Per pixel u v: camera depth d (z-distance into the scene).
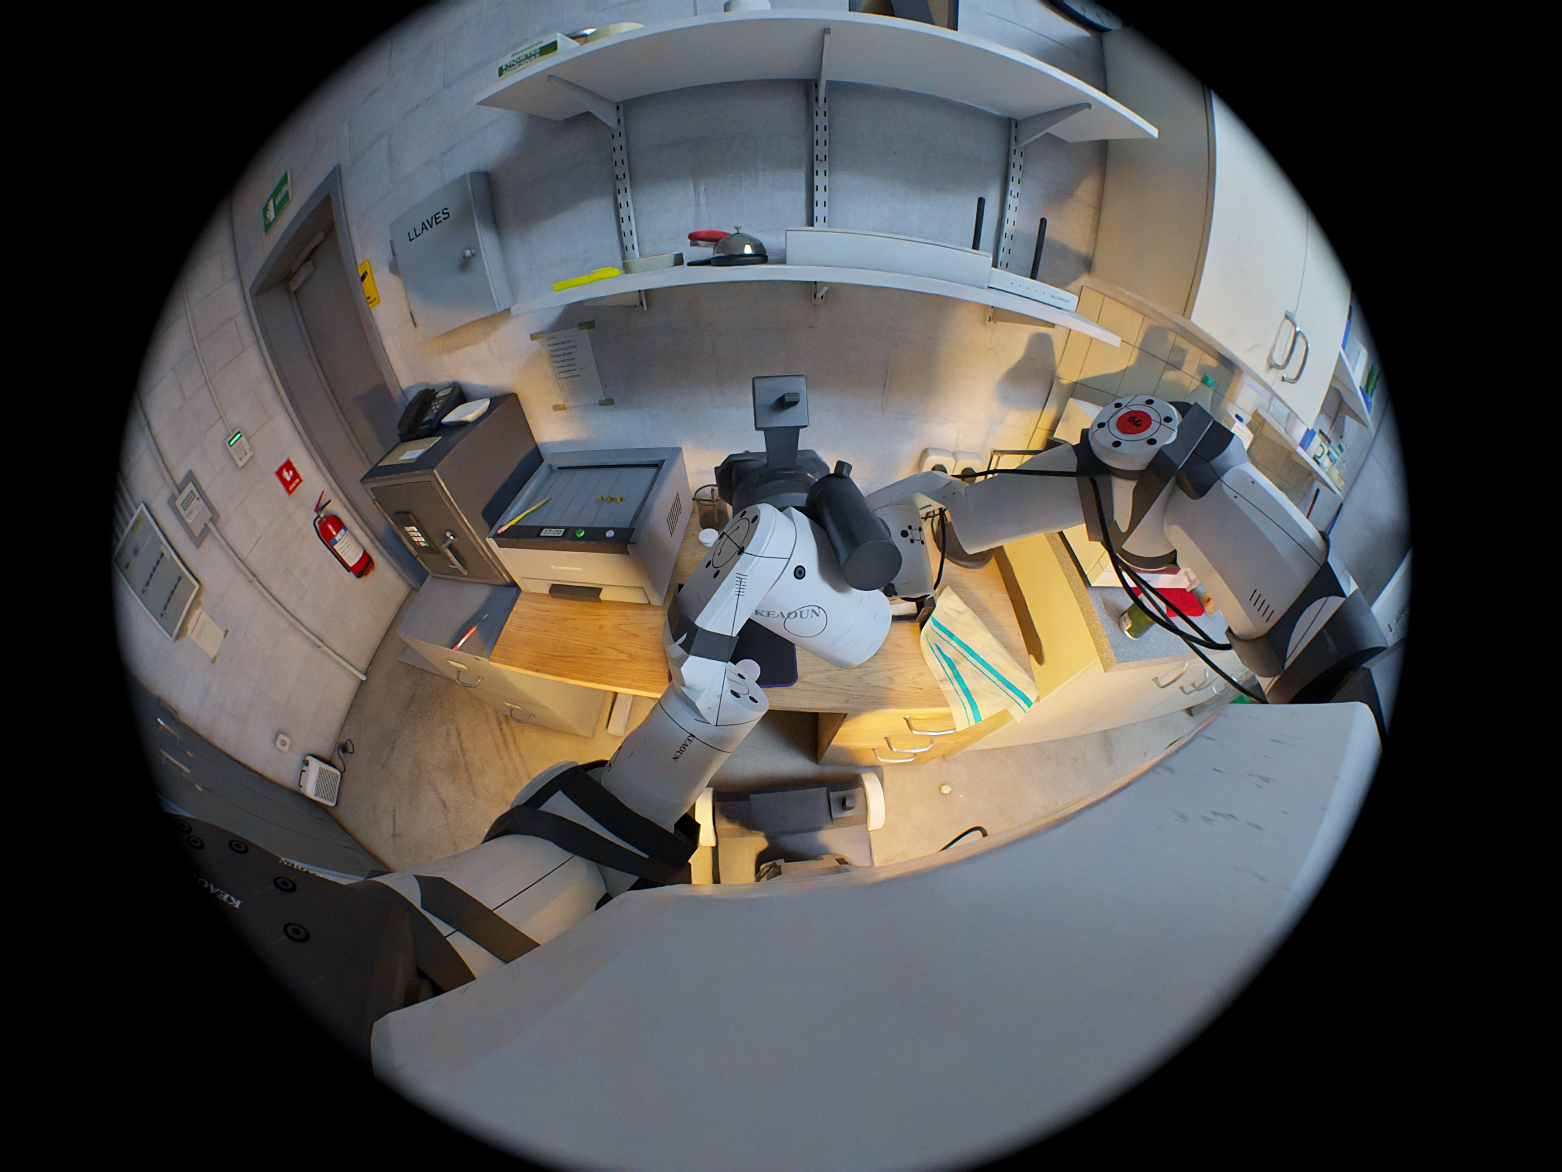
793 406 0.273
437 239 0.439
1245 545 0.092
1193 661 0.586
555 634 0.777
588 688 1.284
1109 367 0.605
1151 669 0.606
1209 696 0.898
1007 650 0.714
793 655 0.736
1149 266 0.296
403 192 0.344
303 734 0.845
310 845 0.410
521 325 0.699
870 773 1.073
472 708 1.333
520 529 0.719
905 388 0.780
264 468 0.691
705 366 0.790
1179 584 0.557
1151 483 0.156
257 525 0.685
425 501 0.682
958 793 1.103
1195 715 1.000
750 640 0.762
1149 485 0.158
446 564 0.877
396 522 0.754
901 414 0.831
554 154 0.396
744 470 0.355
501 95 0.165
